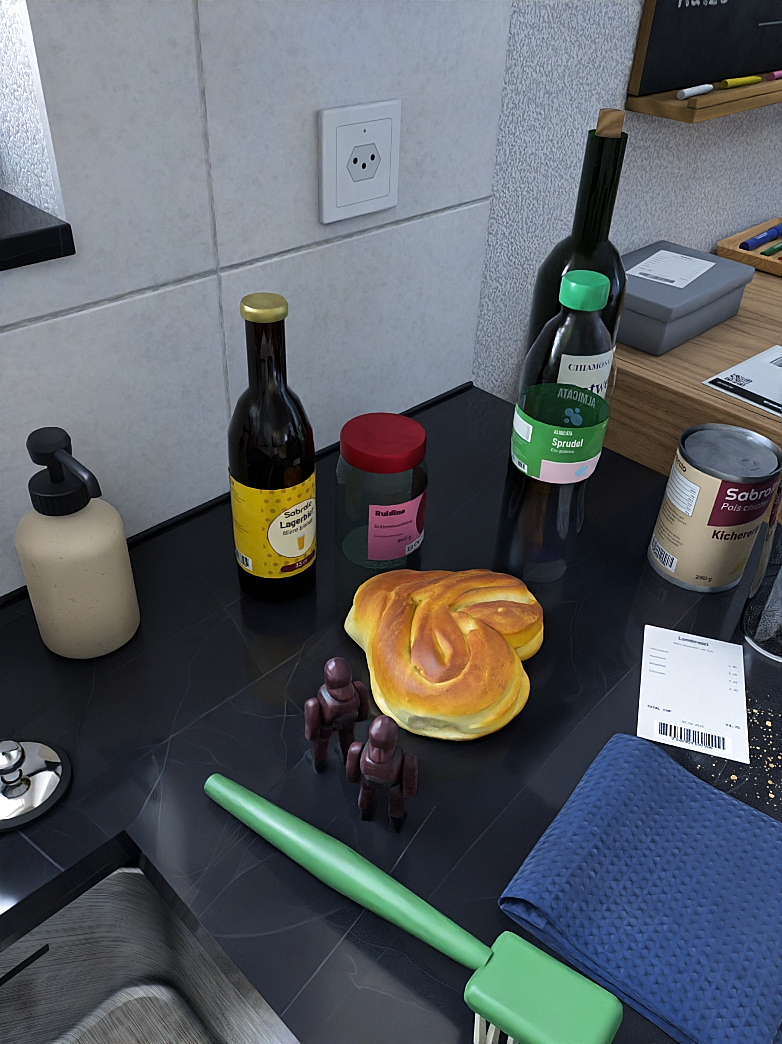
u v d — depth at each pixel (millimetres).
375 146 672
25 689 557
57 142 505
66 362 575
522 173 849
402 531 647
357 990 413
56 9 473
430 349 857
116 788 499
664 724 554
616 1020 367
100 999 538
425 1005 409
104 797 494
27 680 563
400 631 554
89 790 497
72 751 519
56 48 482
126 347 603
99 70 504
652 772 508
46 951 482
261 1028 448
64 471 536
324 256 698
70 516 532
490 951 393
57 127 502
